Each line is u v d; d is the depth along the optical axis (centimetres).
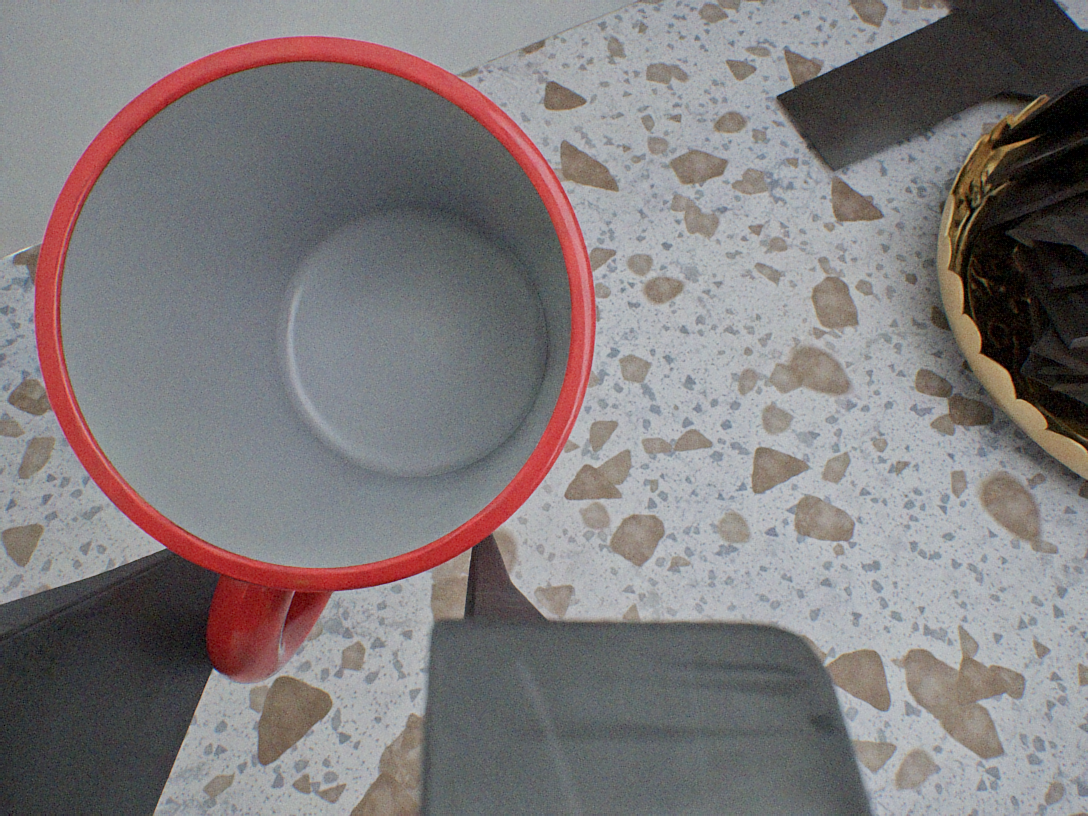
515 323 19.0
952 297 33.6
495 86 43.0
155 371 12.2
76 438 9.8
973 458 34.7
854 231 39.6
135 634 10.6
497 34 42.3
